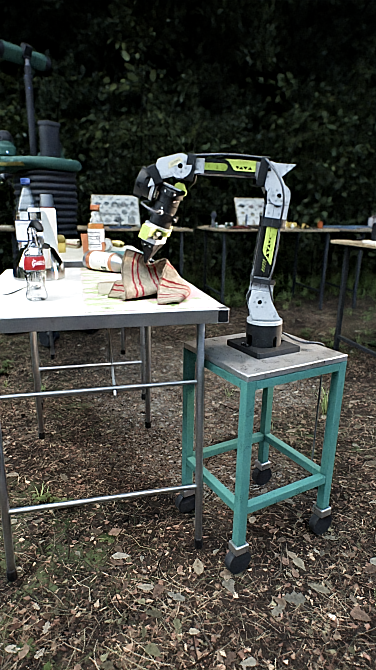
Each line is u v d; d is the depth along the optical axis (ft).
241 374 3.298
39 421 5.828
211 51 21.731
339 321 8.866
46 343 9.704
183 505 4.459
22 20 23.143
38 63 9.423
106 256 5.020
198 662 3.026
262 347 3.733
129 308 3.284
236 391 7.535
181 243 12.342
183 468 4.389
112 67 23.898
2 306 3.319
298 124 19.301
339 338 8.879
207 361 3.719
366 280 17.253
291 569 3.824
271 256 3.553
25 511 3.563
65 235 9.632
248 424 3.362
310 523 4.204
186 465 4.337
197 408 3.725
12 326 3.011
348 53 26.306
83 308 3.292
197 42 21.952
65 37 23.968
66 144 15.597
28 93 9.271
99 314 3.133
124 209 13.397
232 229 12.462
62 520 4.382
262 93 24.859
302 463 4.306
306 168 17.919
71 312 3.161
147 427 6.242
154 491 3.813
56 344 10.001
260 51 18.161
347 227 13.925
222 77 23.067
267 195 3.437
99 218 13.136
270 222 3.466
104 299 3.595
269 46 19.273
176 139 15.848
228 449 4.574
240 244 17.493
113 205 13.355
